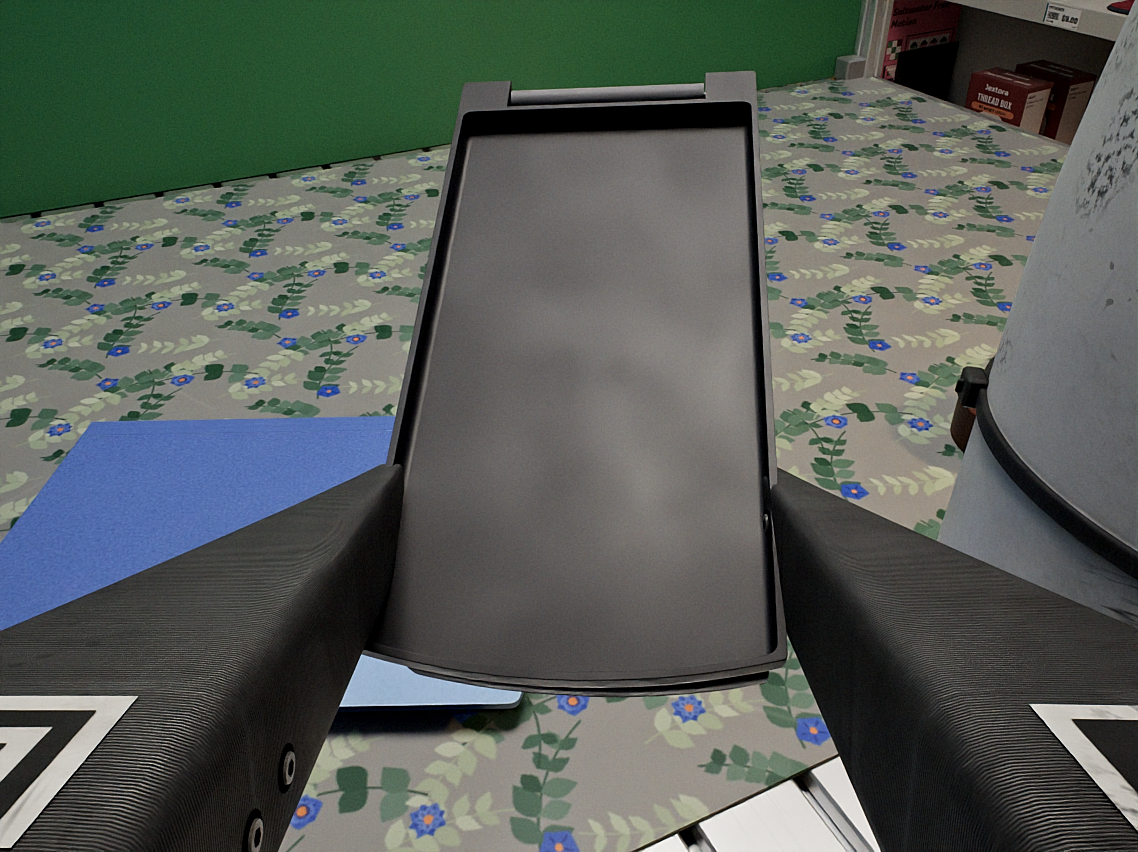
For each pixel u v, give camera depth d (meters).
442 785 0.423
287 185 1.017
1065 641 0.090
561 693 0.163
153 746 0.073
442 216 0.183
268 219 0.944
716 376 0.162
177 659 0.085
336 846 0.401
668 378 0.162
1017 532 0.155
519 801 0.416
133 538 0.532
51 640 0.089
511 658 0.138
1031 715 0.077
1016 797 0.068
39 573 0.509
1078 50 1.903
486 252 0.183
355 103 1.054
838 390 0.676
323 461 0.590
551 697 0.461
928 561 0.111
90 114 0.948
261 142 1.032
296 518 0.126
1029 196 0.955
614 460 0.154
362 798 0.419
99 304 0.803
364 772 0.430
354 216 0.947
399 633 0.142
